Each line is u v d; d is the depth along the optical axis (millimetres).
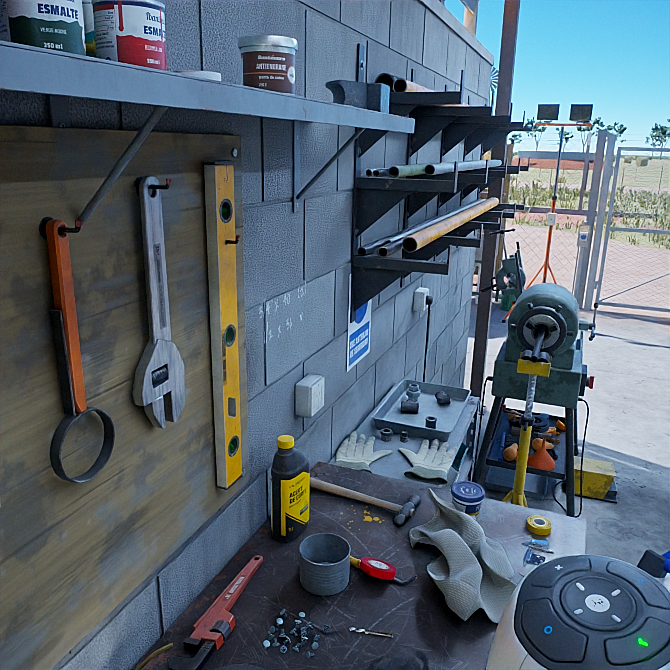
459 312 3573
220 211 995
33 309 703
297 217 1374
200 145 964
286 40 784
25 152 665
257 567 1241
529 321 2580
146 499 953
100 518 858
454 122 2545
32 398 719
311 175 1411
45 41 508
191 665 979
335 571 1162
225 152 1033
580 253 6727
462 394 2205
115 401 856
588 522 2922
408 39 1973
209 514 1141
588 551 2708
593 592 271
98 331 807
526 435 2442
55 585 792
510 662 264
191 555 1134
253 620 1110
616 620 254
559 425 3370
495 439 3275
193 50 947
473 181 2066
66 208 729
